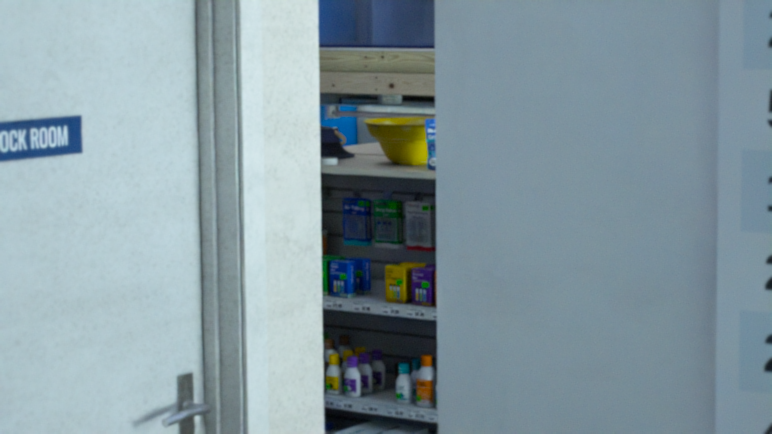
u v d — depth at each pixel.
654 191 1.842
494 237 1.950
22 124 3.112
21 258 3.133
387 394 5.884
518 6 1.906
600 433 1.903
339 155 6.033
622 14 1.842
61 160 3.195
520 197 1.928
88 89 3.238
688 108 1.812
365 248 6.223
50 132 3.166
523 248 1.932
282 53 3.543
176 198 3.440
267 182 3.529
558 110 1.893
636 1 1.832
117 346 3.335
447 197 1.978
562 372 1.921
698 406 1.839
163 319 3.431
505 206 1.939
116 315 3.329
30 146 3.130
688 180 1.820
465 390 1.990
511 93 1.921
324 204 6.300
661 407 1.861
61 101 3.187
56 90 3.176
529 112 1.912
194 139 3.472
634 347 1.872
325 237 6.244
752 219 1.781
